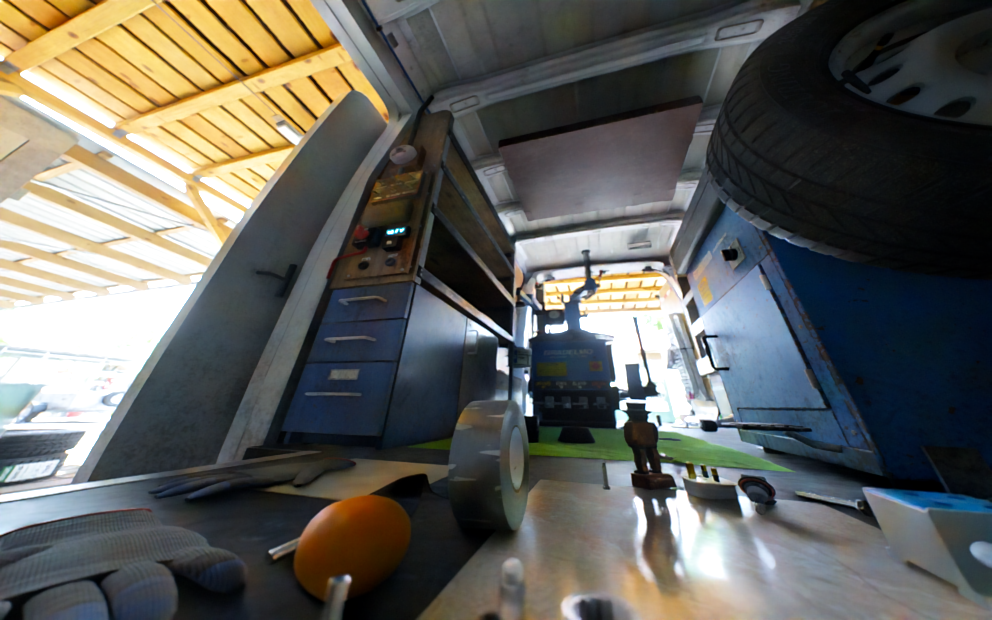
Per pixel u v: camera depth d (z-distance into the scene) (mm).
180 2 1679
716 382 2047
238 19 1741
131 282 4662
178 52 1927
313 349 829
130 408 629
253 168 2874
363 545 157
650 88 1436
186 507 288
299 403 751
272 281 947
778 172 387
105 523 219
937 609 157
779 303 565
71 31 1773
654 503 324
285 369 800
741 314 704
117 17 1695
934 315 451
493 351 1451
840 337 469
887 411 413
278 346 850
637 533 245
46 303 5689
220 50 1932
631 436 418
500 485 220
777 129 370
